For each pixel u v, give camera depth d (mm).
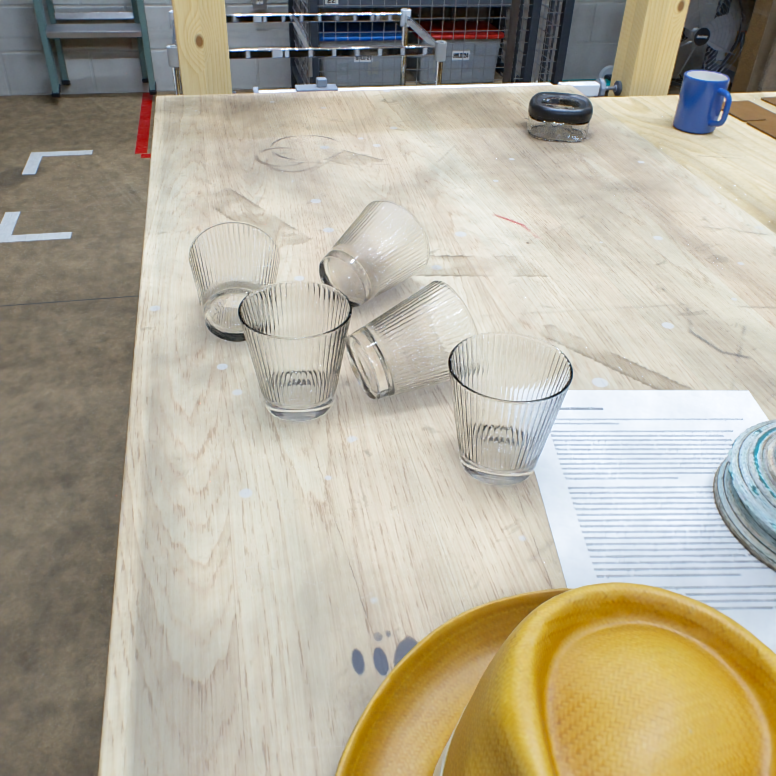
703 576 512
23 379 1983
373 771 394
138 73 3914
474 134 1205
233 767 400
